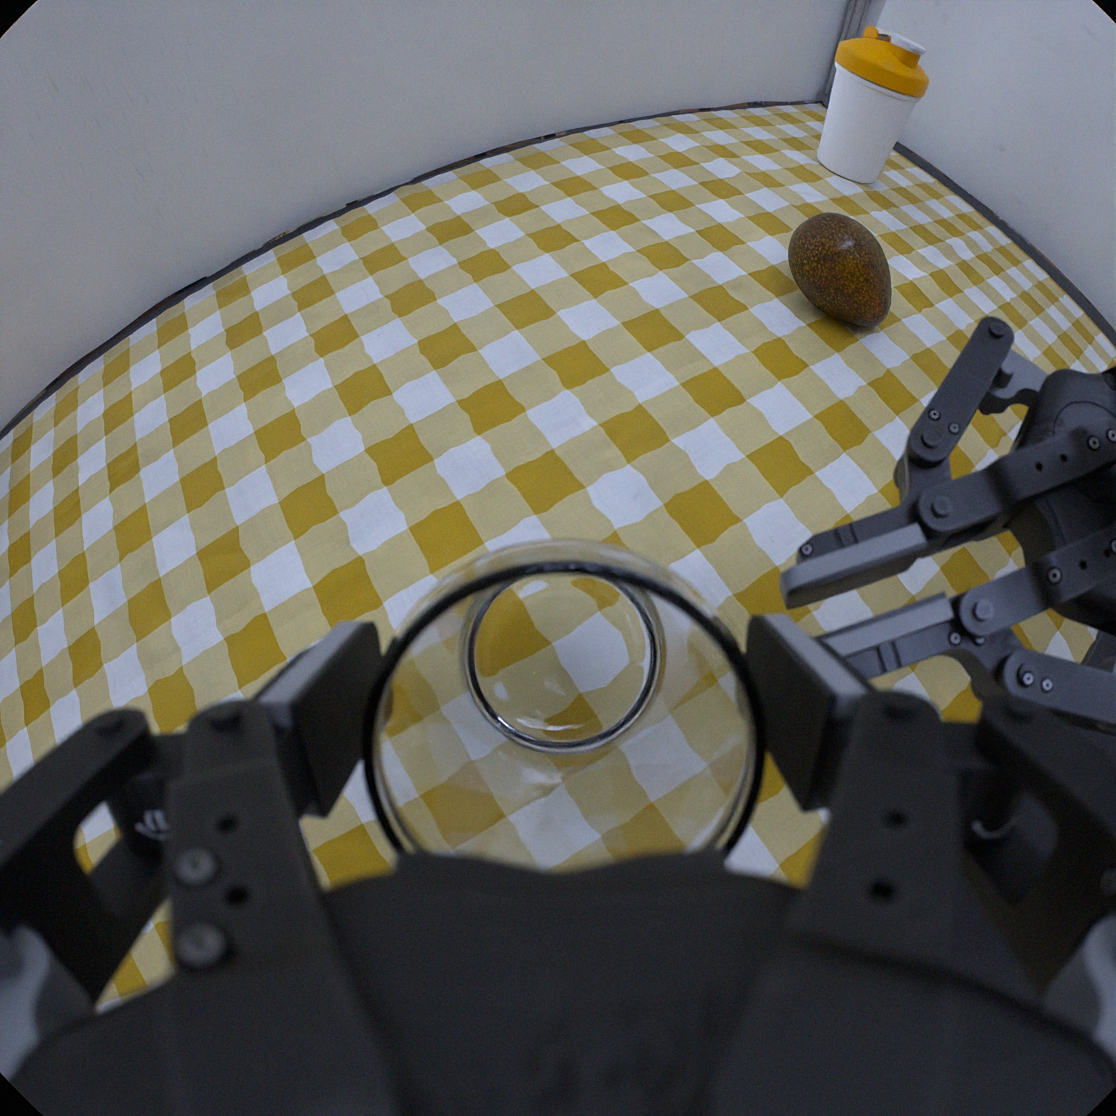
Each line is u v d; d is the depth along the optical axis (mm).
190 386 342
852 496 304
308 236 409
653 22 390
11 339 295
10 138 169
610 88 453
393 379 336
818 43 476
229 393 337
